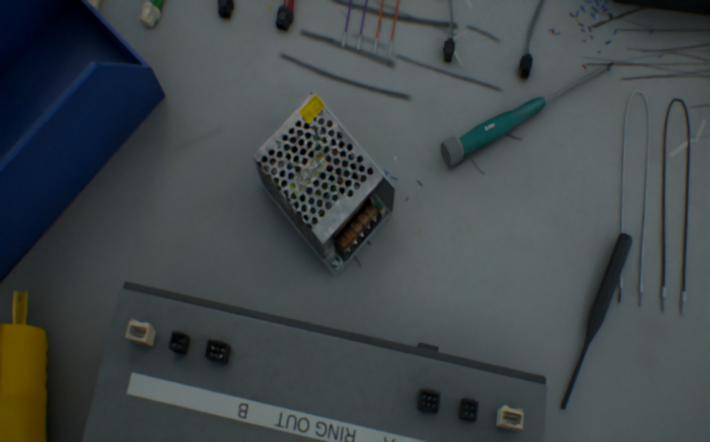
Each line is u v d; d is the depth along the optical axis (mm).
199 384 356
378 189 438
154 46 481
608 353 421
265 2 491
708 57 479
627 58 479
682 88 472
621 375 417
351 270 435
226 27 485
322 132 460
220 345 356
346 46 480
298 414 351
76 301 429
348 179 411
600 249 440
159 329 364
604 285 423
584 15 488
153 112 466
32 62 472
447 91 471
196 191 450
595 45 482
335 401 354
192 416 351
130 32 484
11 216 403
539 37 483
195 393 354
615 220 445
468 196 450
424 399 351
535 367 418
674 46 482
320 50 480
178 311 367
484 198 449
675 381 416
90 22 481
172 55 479
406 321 426
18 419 368
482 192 450
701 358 420
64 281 433
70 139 409
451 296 431
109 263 436
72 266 436
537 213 446
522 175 454
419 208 447
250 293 431
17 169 385
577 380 416
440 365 359
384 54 479
